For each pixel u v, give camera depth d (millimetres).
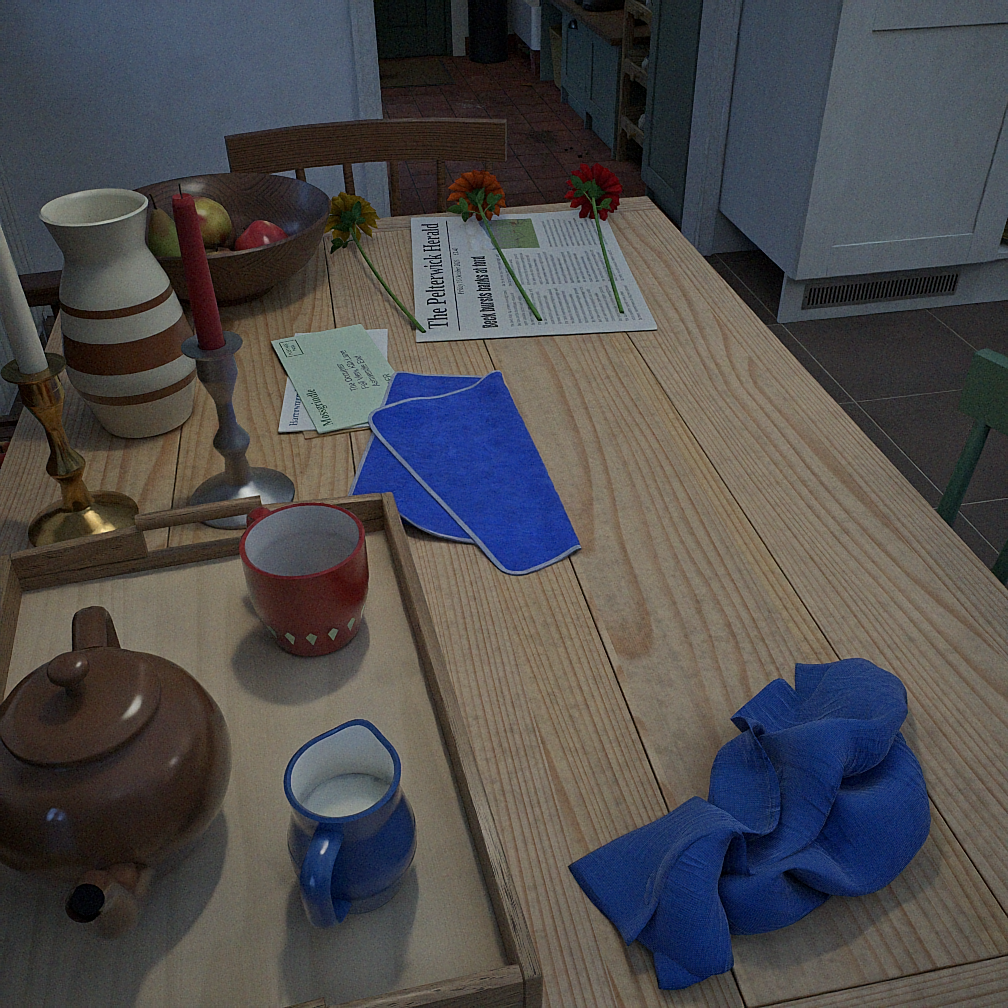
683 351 1156
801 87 2577
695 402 1063
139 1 2566
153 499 933
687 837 574
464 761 629
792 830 594
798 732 616
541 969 563
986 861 615
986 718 707
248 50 2681
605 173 1441
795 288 2818
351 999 542
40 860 533
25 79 2619
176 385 988
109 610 797
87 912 476
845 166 2578
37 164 2744
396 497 927
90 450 1002
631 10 3690
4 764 542
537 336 1191
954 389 2564
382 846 550
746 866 566
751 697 726
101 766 538
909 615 793
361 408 1048
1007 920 584
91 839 531
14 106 2651
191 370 1002
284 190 1358
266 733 693
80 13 2557
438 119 1544
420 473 955
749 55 2849
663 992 552
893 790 606
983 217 2744
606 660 757
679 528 887
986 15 2420
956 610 797
